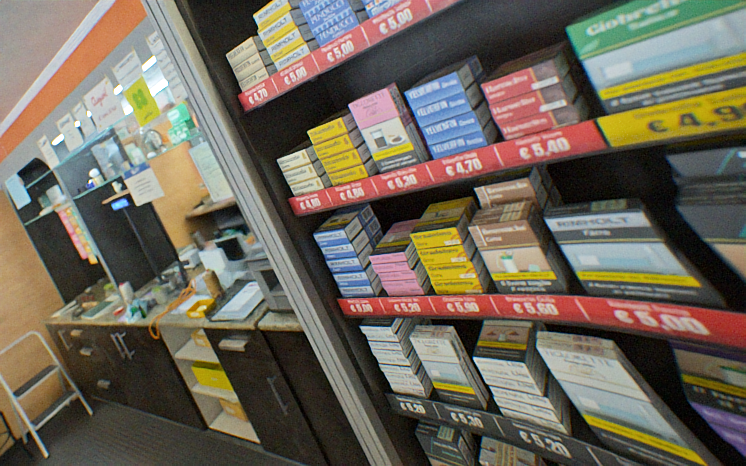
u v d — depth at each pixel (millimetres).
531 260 464
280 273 629
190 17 607
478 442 728
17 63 2183
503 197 510
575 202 620
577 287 466
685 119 363
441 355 578
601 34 371
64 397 3474
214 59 617
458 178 469
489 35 606
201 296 2308
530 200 497
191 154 2388
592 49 376
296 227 636
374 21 464
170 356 2426
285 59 561
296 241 633
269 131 654
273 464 2144
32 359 3786
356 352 649
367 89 743
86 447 3091
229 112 623
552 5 559
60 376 3697
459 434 631
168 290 2707
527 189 492
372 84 735
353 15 486
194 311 2079
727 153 412
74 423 3502
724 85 357
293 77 552
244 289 2121
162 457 2588
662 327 423
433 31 647
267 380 1869
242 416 2335
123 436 2989
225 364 2042
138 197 2396
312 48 539
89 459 2940
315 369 1639
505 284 489
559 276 461
